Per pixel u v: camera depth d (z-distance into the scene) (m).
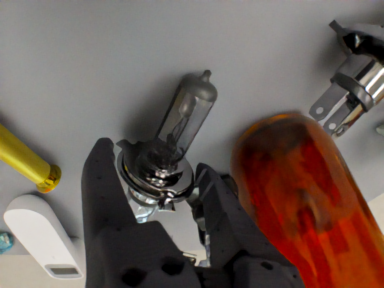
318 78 0.116
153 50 0.093
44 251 0.187
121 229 0.060
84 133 0.125
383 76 0.076
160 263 0.055
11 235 0.240
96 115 0.116
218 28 0.089
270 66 0.107
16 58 0.083
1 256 0.320
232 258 0.084
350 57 0.085
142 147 0.116
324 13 0.087
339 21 0.090
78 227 0.236
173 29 0.086
